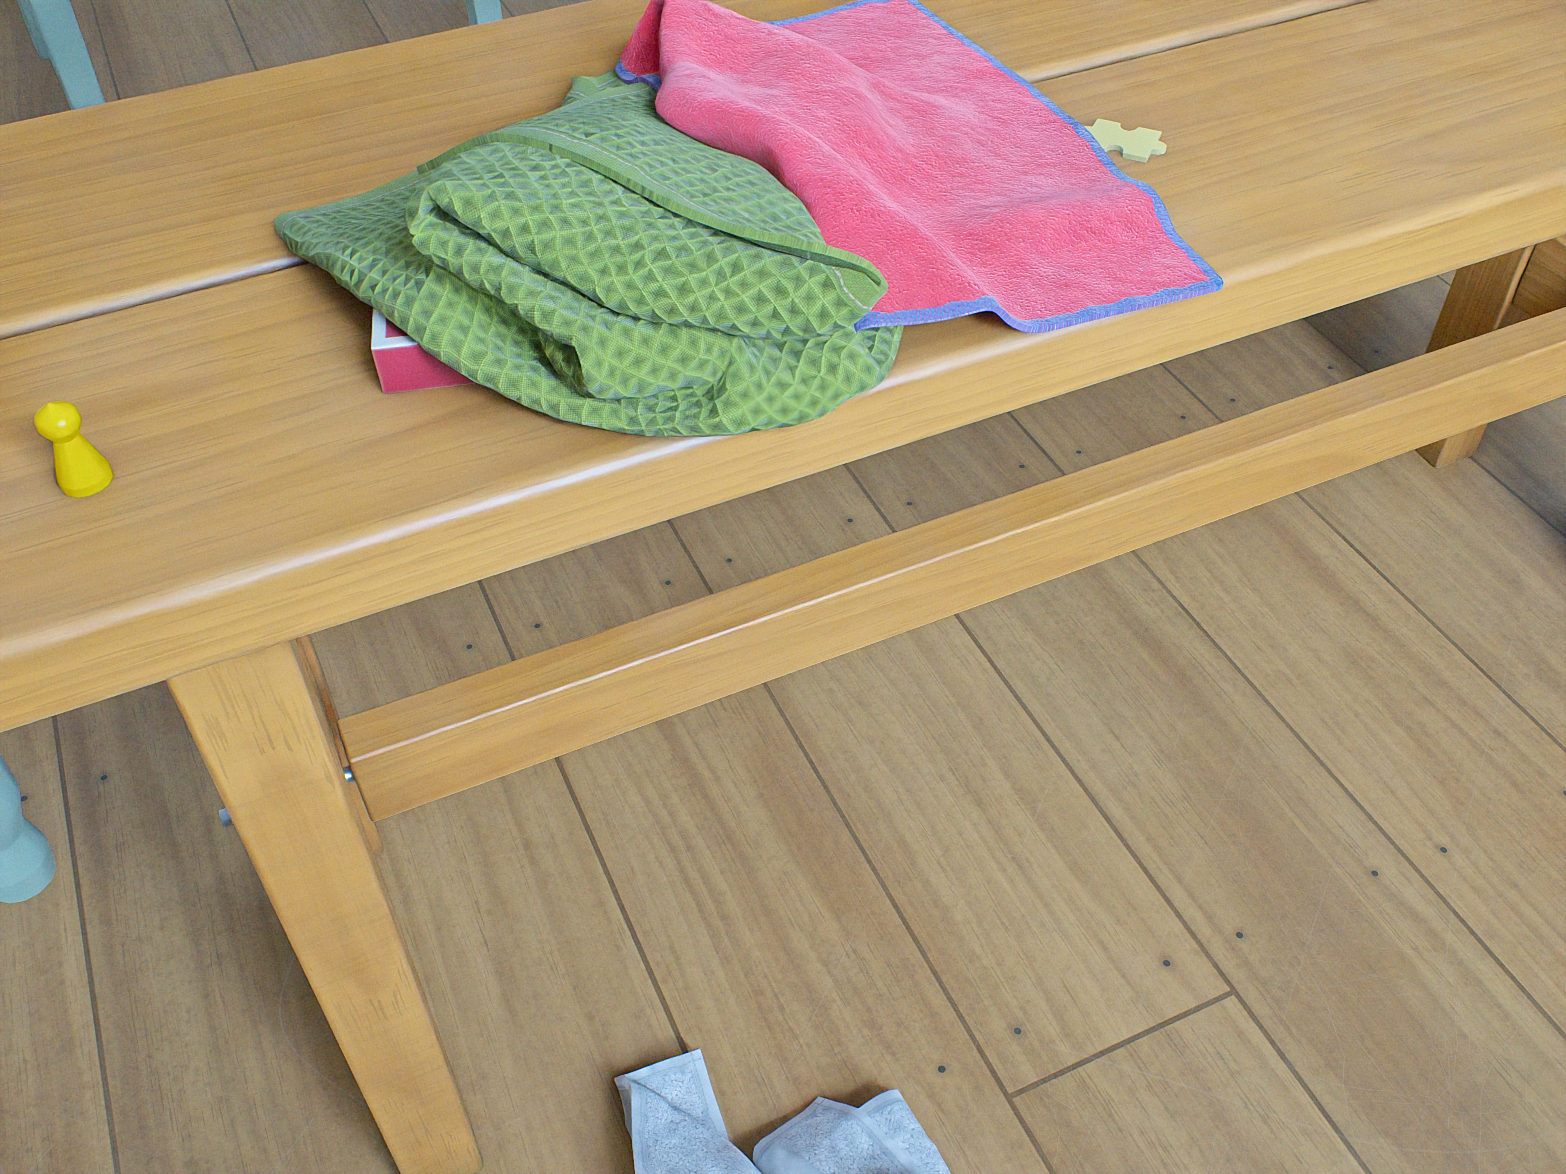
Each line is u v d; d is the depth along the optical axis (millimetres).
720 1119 750
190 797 903
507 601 1015
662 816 887
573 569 1035
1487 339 868
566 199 416
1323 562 1028
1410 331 1212
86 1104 766
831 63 538
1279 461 821
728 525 1064
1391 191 520
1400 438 859
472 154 436
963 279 455
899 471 1102
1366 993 798
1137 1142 743
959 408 473
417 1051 636
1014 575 786
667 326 418
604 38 613
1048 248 492
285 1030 794
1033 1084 765
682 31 537
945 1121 752
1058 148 539
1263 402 1151
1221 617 993
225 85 590
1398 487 1080
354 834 521
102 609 388
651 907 843
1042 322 465
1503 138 545
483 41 613
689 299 405
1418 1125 747
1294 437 812
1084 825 878
